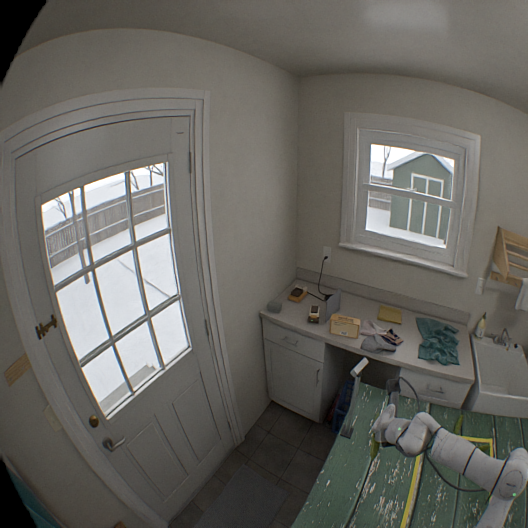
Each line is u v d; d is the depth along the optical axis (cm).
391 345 142.9
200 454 133.3
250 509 126.4
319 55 121.5
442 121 130.8
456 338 147.4
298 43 104.6
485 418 100.8
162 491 97.5
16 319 25.9
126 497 68.4
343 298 197.5
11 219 21.8
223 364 148.1
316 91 167.6
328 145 178.0
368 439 107.4
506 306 138.4
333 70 148.0
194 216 111.9
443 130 131.3
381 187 174.5
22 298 29.9
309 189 196.9
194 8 54.6
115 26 38.5
